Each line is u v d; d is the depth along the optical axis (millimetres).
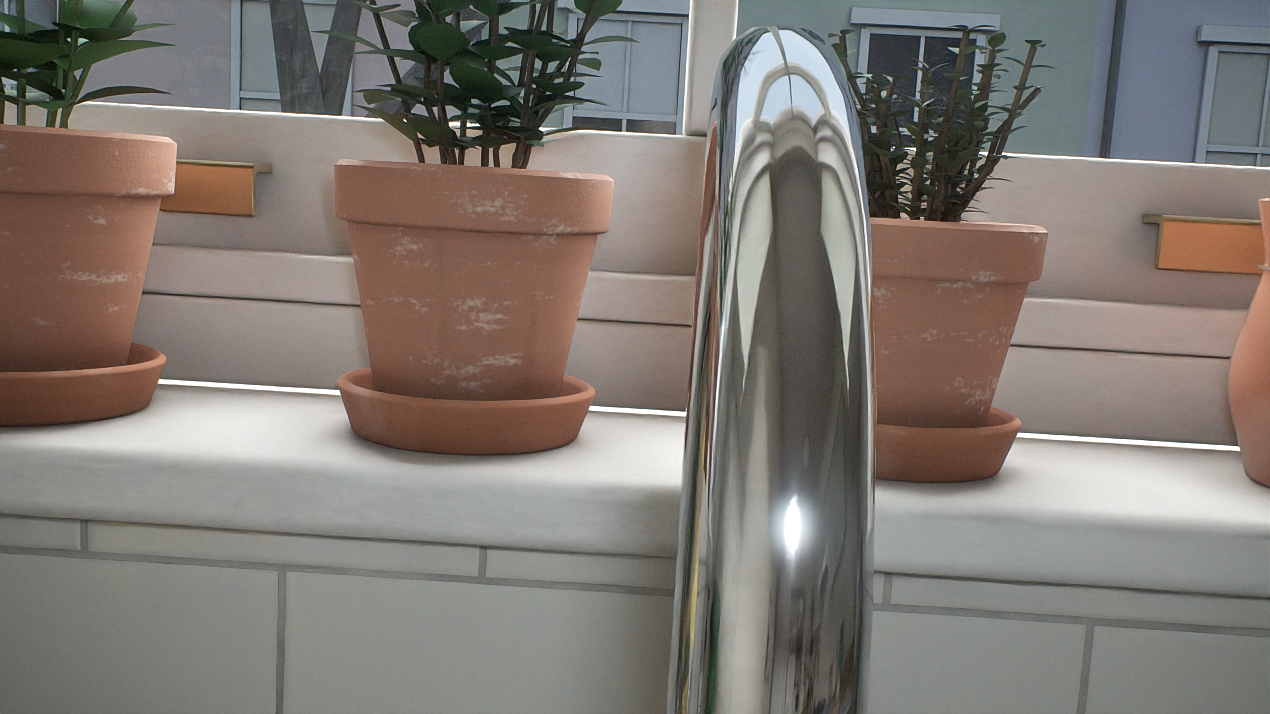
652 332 577
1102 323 569
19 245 461
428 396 470
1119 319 568
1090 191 582
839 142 187
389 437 469
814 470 158
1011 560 437
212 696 484
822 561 156
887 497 441
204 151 595
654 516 440
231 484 444
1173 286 587
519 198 447
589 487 441
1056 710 472
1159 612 465
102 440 457
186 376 588
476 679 479
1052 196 583
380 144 592
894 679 473
